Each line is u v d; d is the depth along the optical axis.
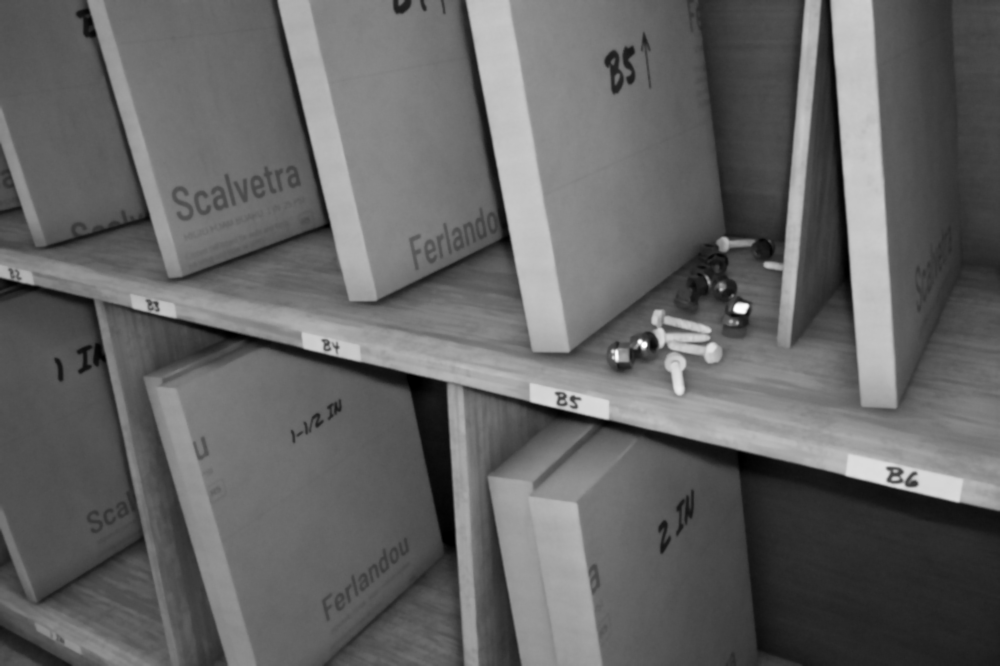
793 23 0.991
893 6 0.647
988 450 0.619
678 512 1.008
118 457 1.557
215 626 1.300
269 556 1.198
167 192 1.005
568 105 0.779
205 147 1.047
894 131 0.653
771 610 1.259
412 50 0.964
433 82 0.994
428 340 0.836
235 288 0.993
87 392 1.508
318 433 1.267
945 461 0.608
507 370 0.768
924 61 0.754
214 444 1.119
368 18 0.907
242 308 0.933
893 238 0.653
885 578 1.154
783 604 1.246
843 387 0.715
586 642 0.862
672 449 0.990
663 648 0.982
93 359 1.516
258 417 1.177
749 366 0.758
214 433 1.119
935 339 0.795
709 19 1.036
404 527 1.428
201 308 0.939
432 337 0.842
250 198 1.102
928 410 0.675
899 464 0.607
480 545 0.888
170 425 1.103
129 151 1.258
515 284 0.971
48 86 1.162
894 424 0.657
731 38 1.031
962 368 0.739
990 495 0.582
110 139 1.235
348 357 0.847
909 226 0.704
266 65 1.121
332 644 1.300
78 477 1.497
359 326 0.875
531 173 0.742
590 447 0.914
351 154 0.888
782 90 1.021
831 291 0.897
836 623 1.213
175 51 1.012
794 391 0.712
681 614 1.022
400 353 0.812
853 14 0.598
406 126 0.957
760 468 1.194
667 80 0.950
